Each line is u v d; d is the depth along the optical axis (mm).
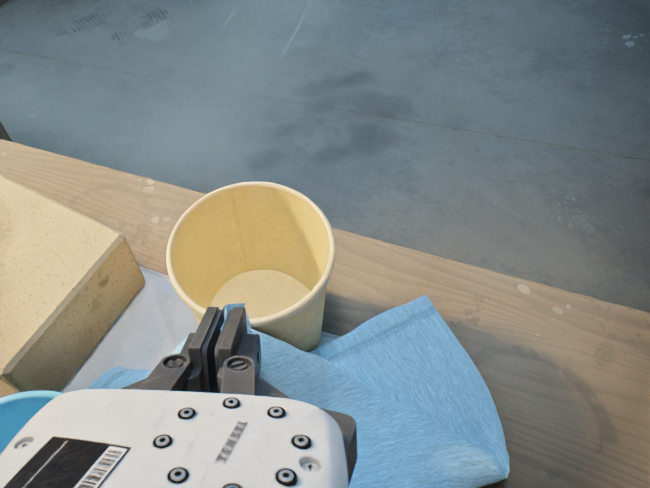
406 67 1847
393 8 2096
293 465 138
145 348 382
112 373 364
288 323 289
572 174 1438
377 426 296
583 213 1354
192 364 214
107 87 2069
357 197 1506
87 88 2087
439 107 1690
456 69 1796
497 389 327
